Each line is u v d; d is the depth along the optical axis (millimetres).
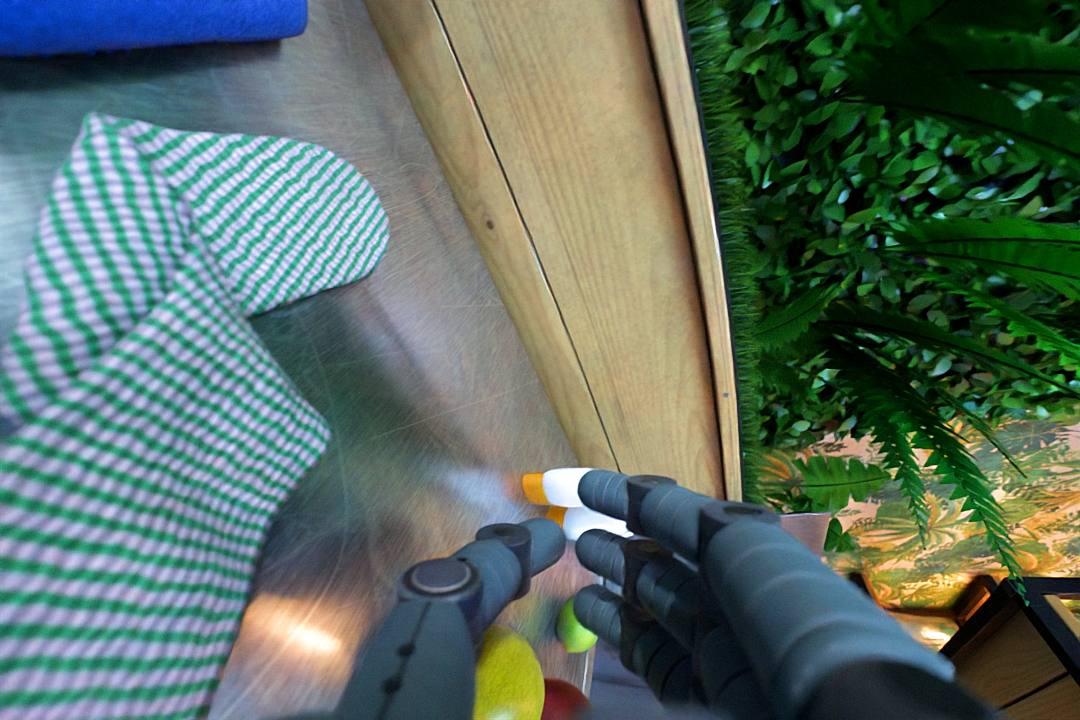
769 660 63
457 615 110
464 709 82
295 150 165
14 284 83
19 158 86
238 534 117
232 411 116
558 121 274
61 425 79
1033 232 260
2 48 79
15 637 64
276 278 150
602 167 287
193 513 104
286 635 130
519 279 373
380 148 232
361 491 178
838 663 52
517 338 384
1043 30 324
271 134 160
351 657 152
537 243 343
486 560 151
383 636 98
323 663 140
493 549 161
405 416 218
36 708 64
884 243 490
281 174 157
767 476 890
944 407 600
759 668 66
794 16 384
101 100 103
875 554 972
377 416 198
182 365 102
